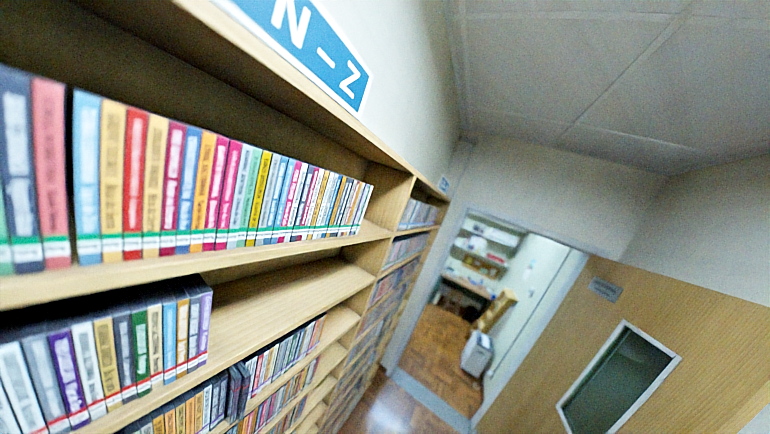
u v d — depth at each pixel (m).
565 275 1.657
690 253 0.756
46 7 0.127
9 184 0.081
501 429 1.245
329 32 0.183
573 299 1.184
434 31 0.646
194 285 0.201
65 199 0.101
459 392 2.083
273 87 0.205
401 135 0.757
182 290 0.189
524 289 2.405
